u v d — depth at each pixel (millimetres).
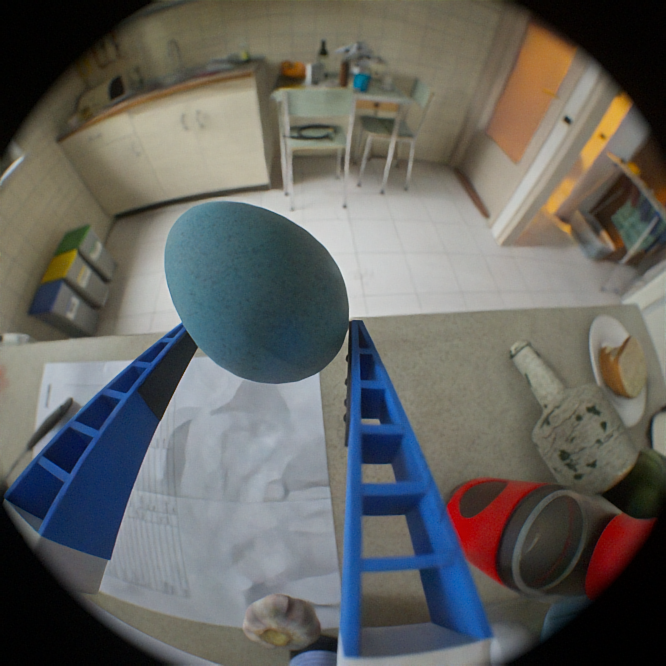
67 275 912
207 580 156
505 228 1513
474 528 128
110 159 1070
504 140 1363
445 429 236
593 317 312
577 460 150
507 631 108
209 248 63
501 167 1475
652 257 1618
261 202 1648
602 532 54
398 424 59
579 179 1482
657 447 187
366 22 917
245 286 64
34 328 841
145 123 960
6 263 614
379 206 1682
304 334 73
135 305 1263
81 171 1039
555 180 1028
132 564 147
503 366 267
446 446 228
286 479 209
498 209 1545
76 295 1002
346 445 69
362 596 161
